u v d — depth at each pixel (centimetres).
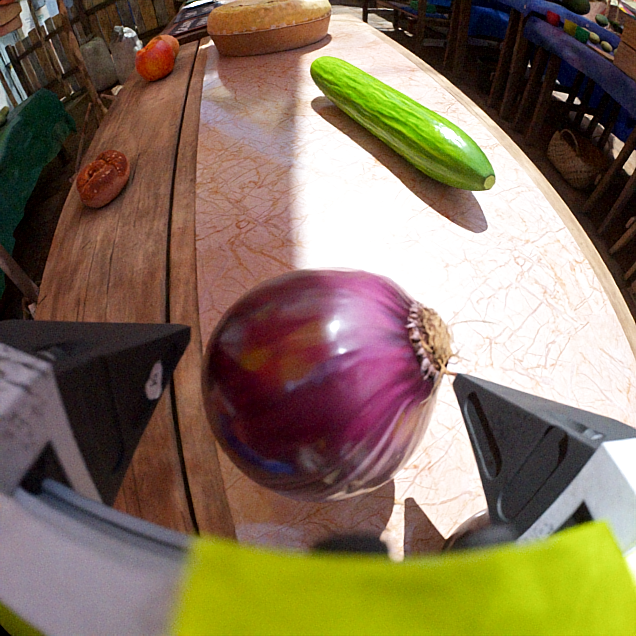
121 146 34.4
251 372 7.9
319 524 16.0
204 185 28.1
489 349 20.1
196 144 32.0
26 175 111.1
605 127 135.7
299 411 7.5
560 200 26.5
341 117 32.1
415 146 24.1
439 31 244.6
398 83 36.2
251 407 7.7
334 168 28.0
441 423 18.2
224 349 8.6
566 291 21.6
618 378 18.1
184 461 19.1
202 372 9.3
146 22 215.4
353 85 27.1
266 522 16.1
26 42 148.5
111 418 5.4
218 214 26.3
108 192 27.6
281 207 26.1
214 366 8.6
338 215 25.4
